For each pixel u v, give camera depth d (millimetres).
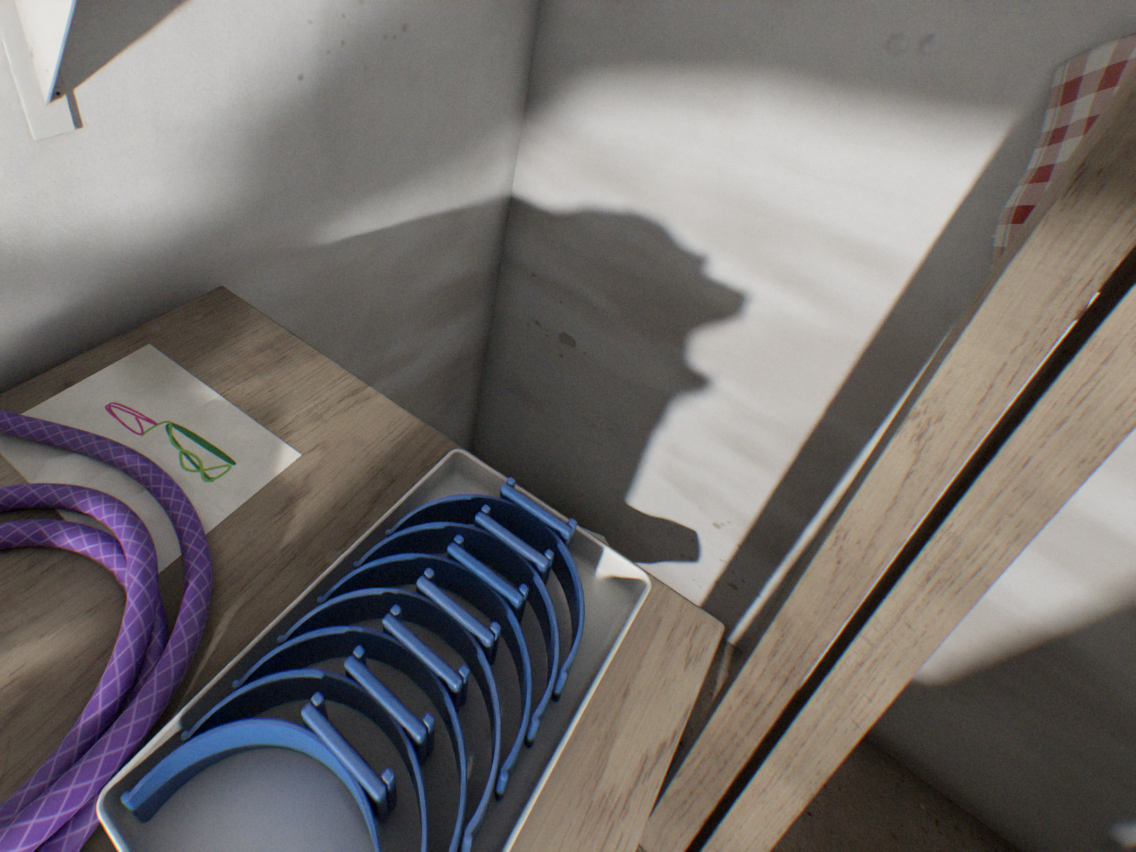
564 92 916
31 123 435
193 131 540
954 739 956
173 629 352
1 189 441
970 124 650
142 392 489
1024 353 506
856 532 619
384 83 701
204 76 526
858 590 633
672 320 959
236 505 416
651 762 319
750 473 983
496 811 296
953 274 711
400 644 315
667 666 356
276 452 453
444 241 944
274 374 516
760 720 741
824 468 903
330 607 334
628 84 852
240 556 389
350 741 313
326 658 338
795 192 777
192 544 376
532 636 360
